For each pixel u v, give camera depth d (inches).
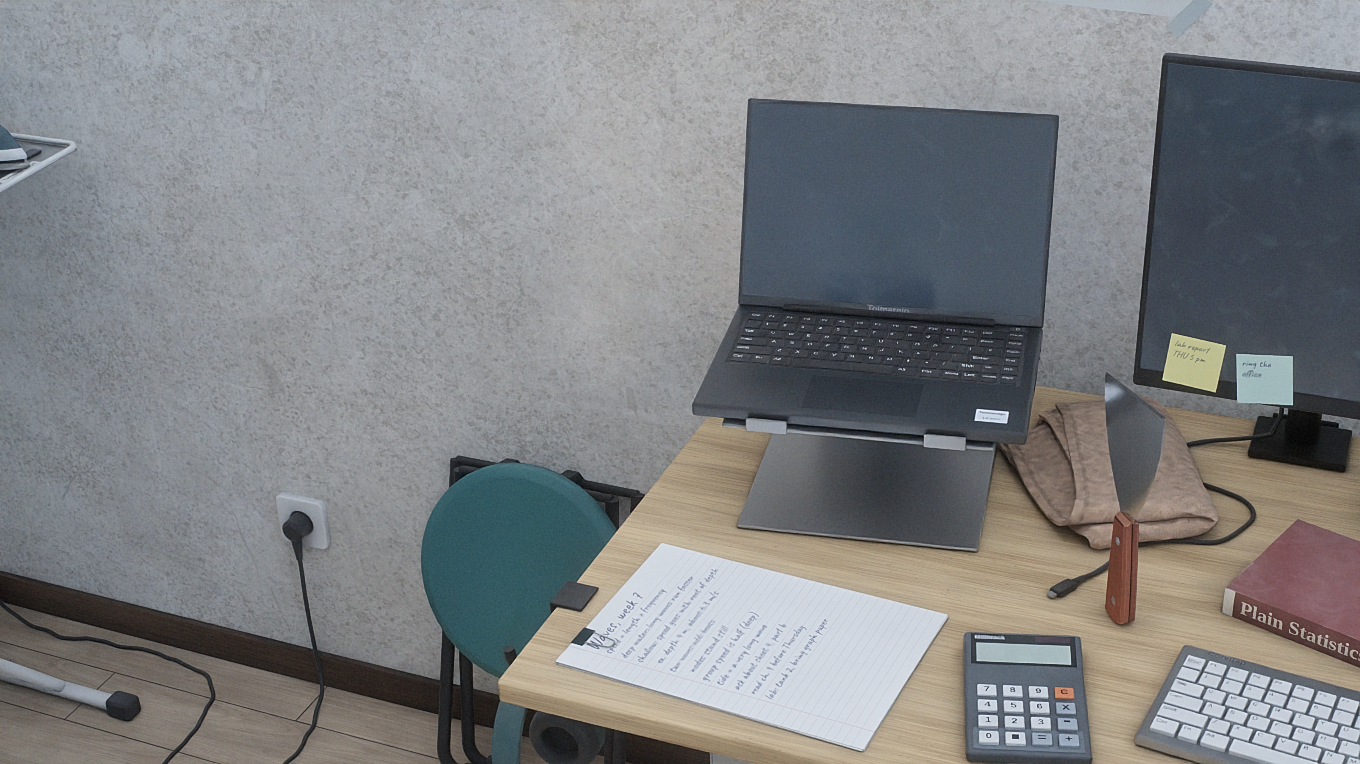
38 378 111.04
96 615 118.41
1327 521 72.50
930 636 66.74
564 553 96.14
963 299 75.72
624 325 92.49
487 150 90.89
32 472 115.20
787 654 66.12
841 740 61.88
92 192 102.39
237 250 100.16
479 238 93.51
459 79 89.63
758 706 63.61
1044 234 74.49
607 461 96.86
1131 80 76.79
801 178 76.41
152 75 96.93
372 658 110.76
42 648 117.16
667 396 93.45
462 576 98.83
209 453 108.19
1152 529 71.11
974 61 79.09
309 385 102.62
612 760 99.99
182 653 116.27
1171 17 74.93
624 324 92.46
